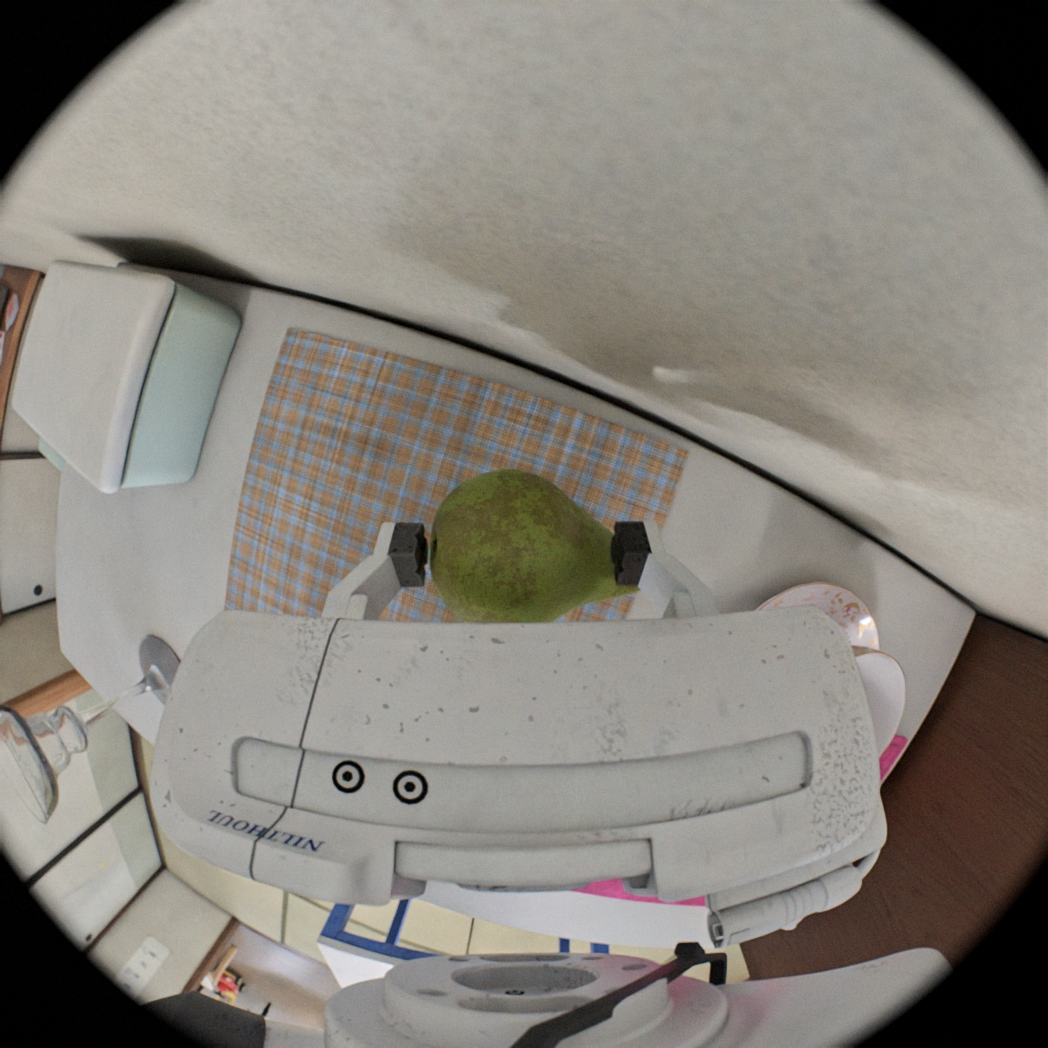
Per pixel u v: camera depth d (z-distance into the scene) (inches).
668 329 4.39
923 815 7.76
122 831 42.29
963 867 4.99
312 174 3.08
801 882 2.58
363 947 15.20
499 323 6.92
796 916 2.31
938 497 4.26
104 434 6.27
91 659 11.08
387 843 2.69
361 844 2.58
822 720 3.36
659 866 2.57
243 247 6.19
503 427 9.13
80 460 6.39
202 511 9.86
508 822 2.98
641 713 3.60
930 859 6.37
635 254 3.12
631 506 9.17
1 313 20.62
